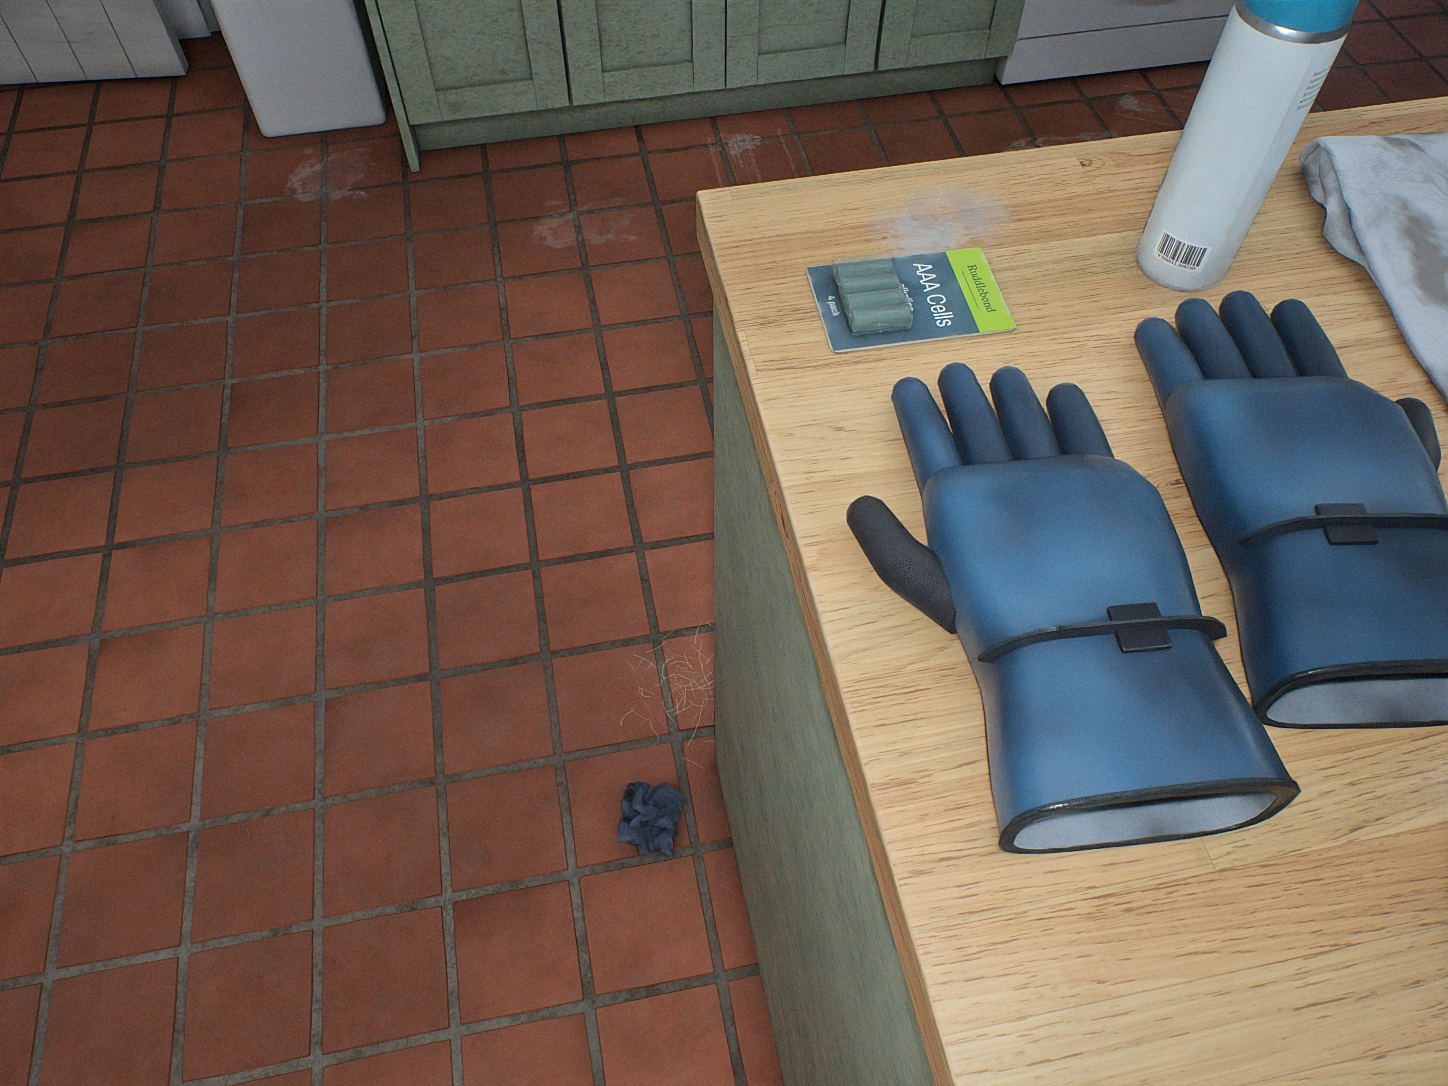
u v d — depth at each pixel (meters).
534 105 2.097
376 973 1.306
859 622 0.545
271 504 1.699
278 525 1.677
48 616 1.584
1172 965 0.453
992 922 0.462
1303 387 0.565
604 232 2.062
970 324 0.660
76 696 1.512
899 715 0.516
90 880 1.368
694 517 1.687
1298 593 0.488
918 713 0.517
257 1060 1.251
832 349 0.649
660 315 1.937
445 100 2.052
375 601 1.600
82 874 1.372
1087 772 0.437
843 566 0.564
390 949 1.321
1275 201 0.730
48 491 1.712
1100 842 0.480
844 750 0.538
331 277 1.990
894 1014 0.556
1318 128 0.776
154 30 2.243
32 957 1.315
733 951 1.321
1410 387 0.636
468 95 2.053
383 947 1.323
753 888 1.213
